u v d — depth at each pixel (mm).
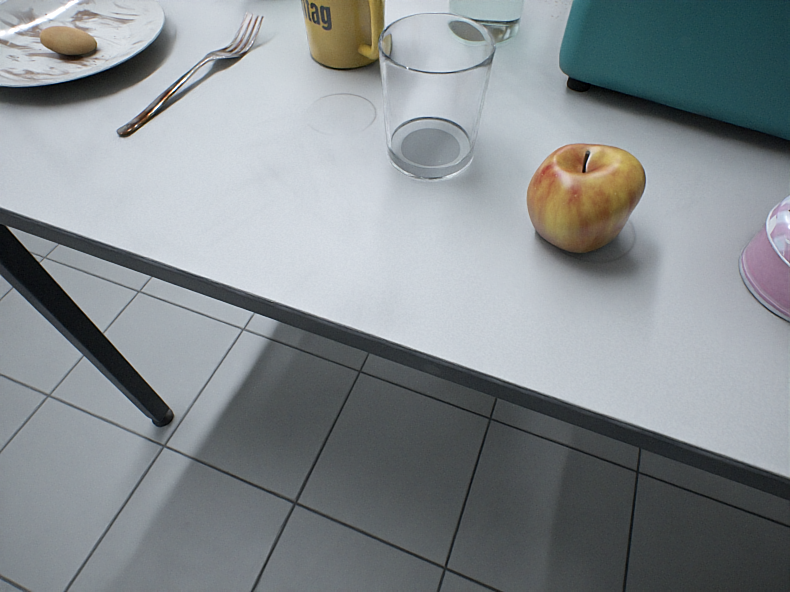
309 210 375
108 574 887
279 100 457
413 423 1050
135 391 921
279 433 1037
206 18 546
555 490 972
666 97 420
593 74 435
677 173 400
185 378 1110
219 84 472
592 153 323
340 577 885
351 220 369
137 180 394
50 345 1158
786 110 382
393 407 1071
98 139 423
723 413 282
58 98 458
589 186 301
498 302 326
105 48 499
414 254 350
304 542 918
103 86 469
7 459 1005
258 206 377
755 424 278
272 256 348
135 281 1267
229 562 898
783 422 279
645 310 323
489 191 387
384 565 896
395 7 561
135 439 1029
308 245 354
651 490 972
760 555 907
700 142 423
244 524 935
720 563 899
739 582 882
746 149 417
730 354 304
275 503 957
